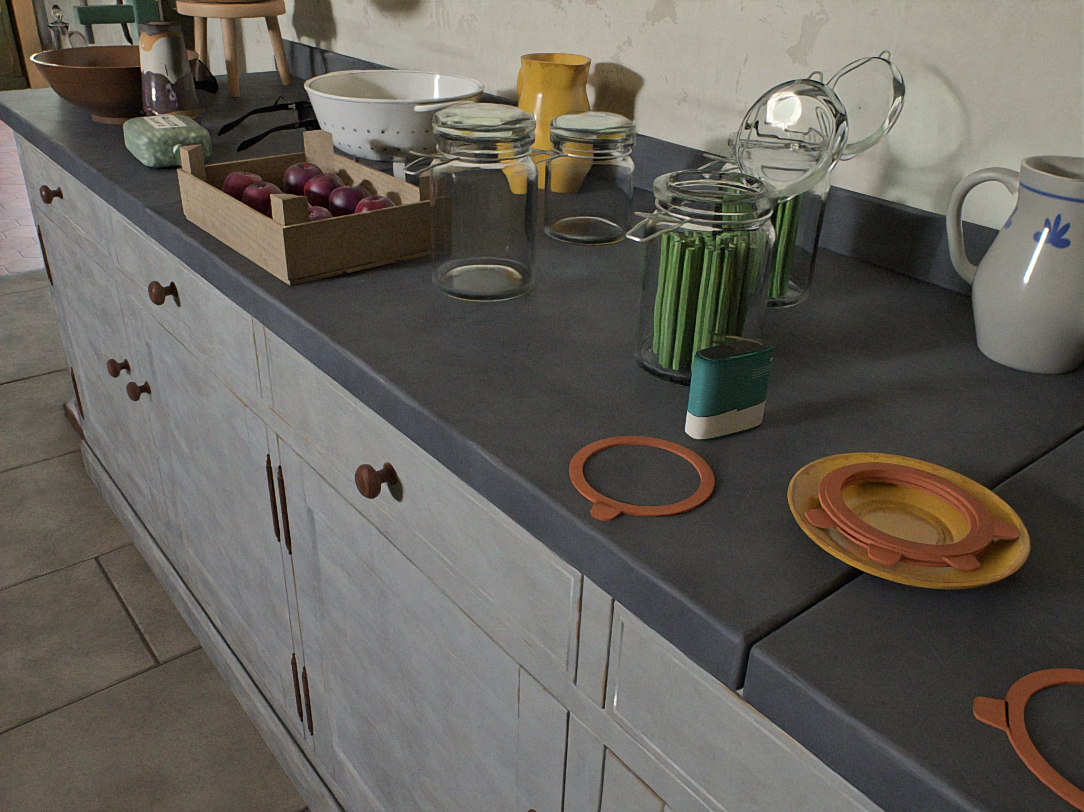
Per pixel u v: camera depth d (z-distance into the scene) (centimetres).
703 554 54.6
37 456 220.8
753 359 64.8
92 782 140.2
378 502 88.2
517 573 70.8
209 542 147.8
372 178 108.6
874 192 101.0
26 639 166.6
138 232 128.0
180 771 142.4
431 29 157.8
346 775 121.6
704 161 116.3
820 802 51.2
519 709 76.9
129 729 149.3
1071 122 83.7
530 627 71.5
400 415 72.6
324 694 119.3
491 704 82.3
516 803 82.6
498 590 74.0
